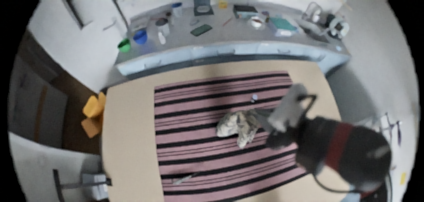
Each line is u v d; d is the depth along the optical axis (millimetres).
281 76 836
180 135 701
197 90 788
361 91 856
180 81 809
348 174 91
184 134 703
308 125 190
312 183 598
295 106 180
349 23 675
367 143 74
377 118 593
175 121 725
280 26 730
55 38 354
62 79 1847
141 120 725
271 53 942
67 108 1555
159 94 779
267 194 596
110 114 733
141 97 773
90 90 1674
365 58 652
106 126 705
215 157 666
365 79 746
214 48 835
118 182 593
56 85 1800
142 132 701
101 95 1317
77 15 455
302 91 183
